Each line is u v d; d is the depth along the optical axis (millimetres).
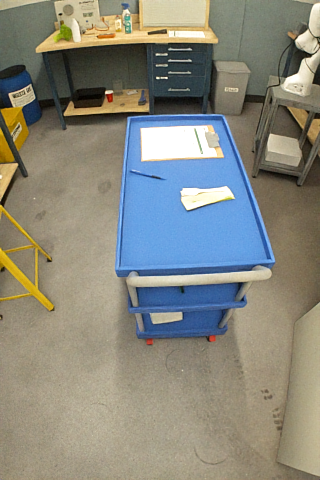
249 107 2943
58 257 1746
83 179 2216
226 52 2580
